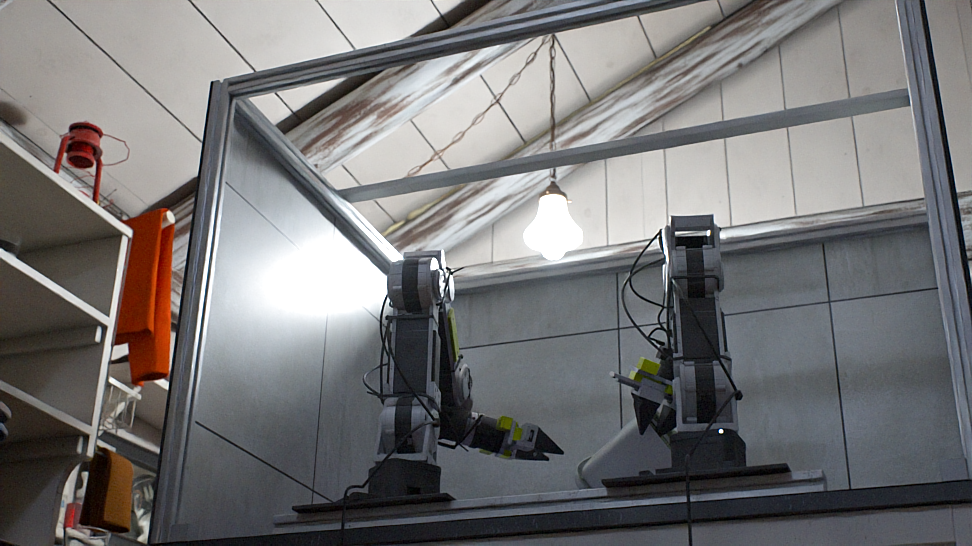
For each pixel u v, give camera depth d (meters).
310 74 2.082
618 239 3.683
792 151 3.597
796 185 3.547
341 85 3.330
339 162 3.329
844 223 2.538
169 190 3.365
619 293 2.690
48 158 3.002
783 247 2.589
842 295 2.507
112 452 2.669
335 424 2.398
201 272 1.985
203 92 3.152
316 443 2.316
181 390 1.910
